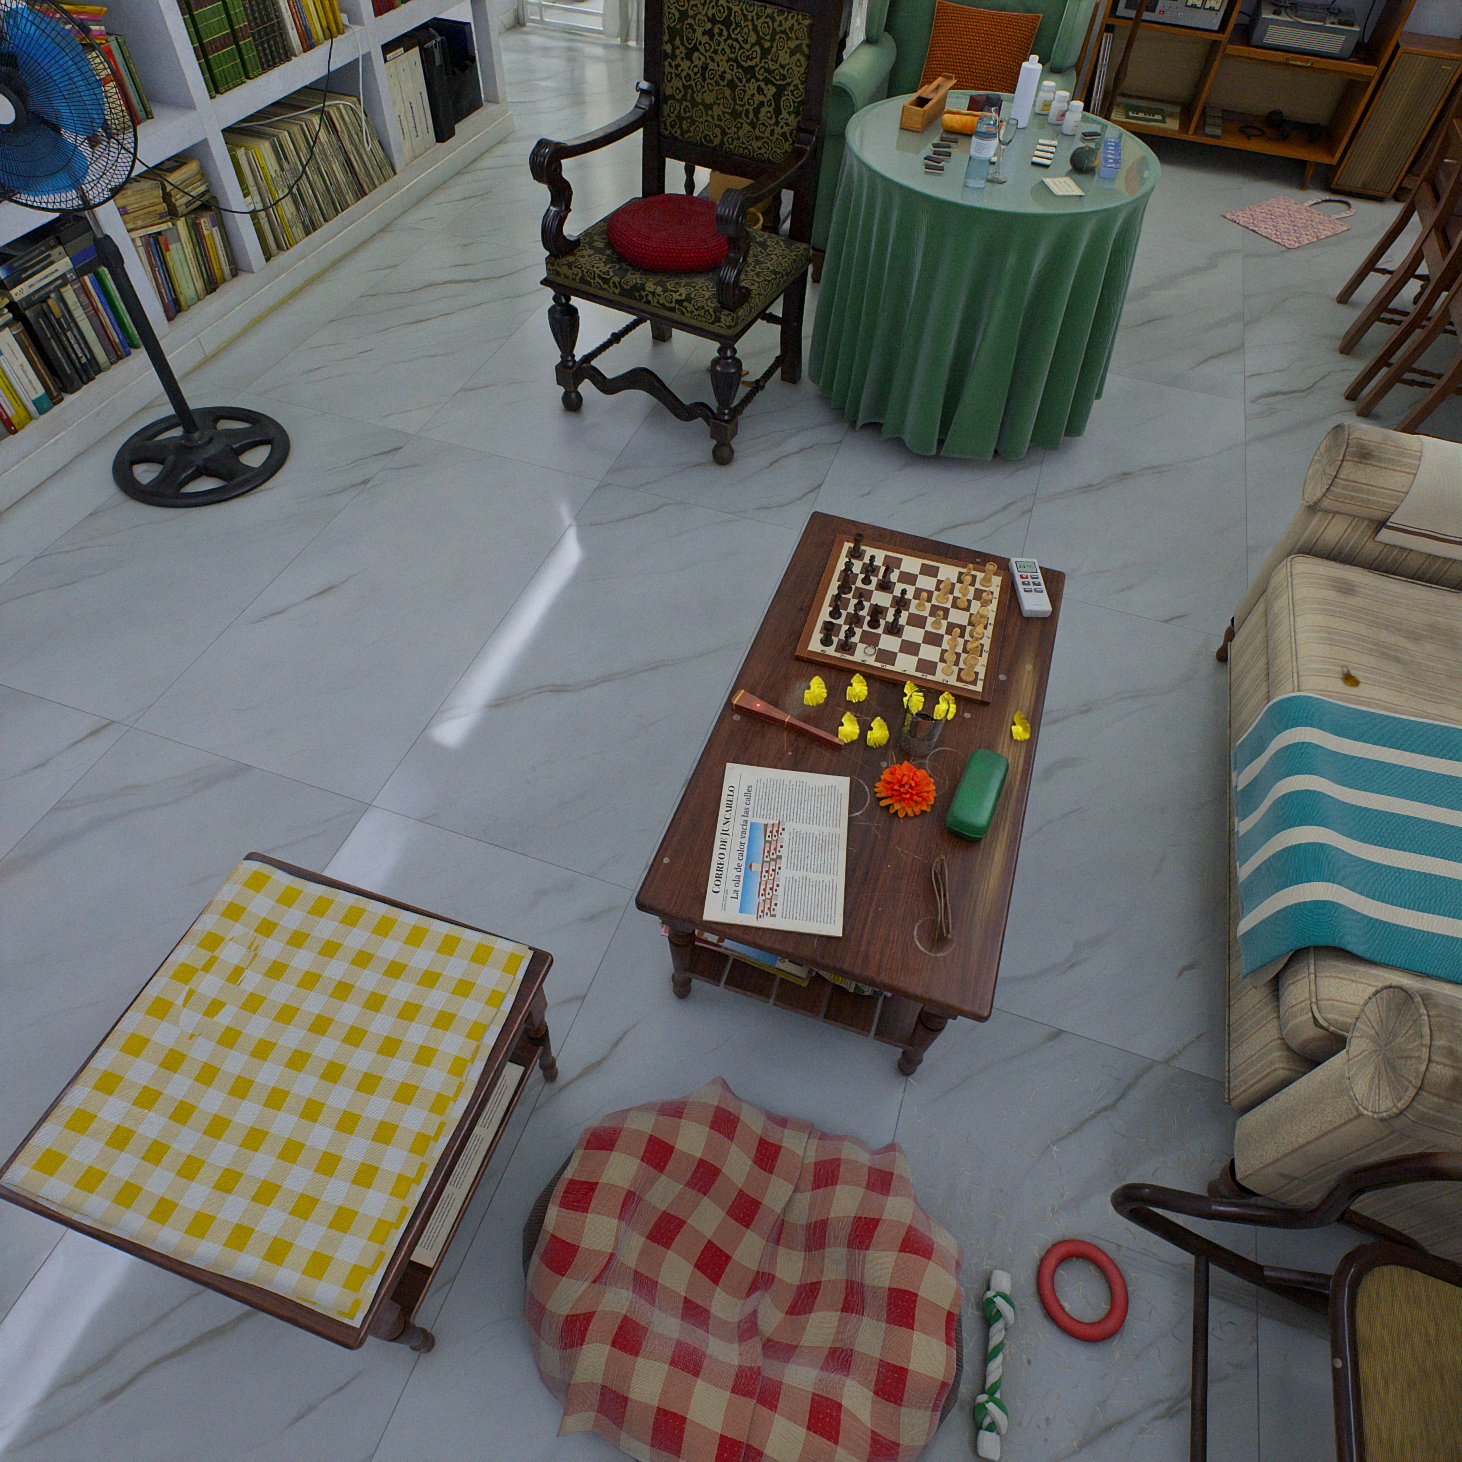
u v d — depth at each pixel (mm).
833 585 1831
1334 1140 1252
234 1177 1115
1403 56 3828
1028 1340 1431
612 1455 1322
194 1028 1222
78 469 2623
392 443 2765
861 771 1567
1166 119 4312
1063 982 1801
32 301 2452
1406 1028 1112
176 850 1889
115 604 2306
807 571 1871
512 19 5150
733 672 2261
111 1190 1099
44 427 2552
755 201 2275
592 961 1783
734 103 2534
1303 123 4293
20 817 1920
